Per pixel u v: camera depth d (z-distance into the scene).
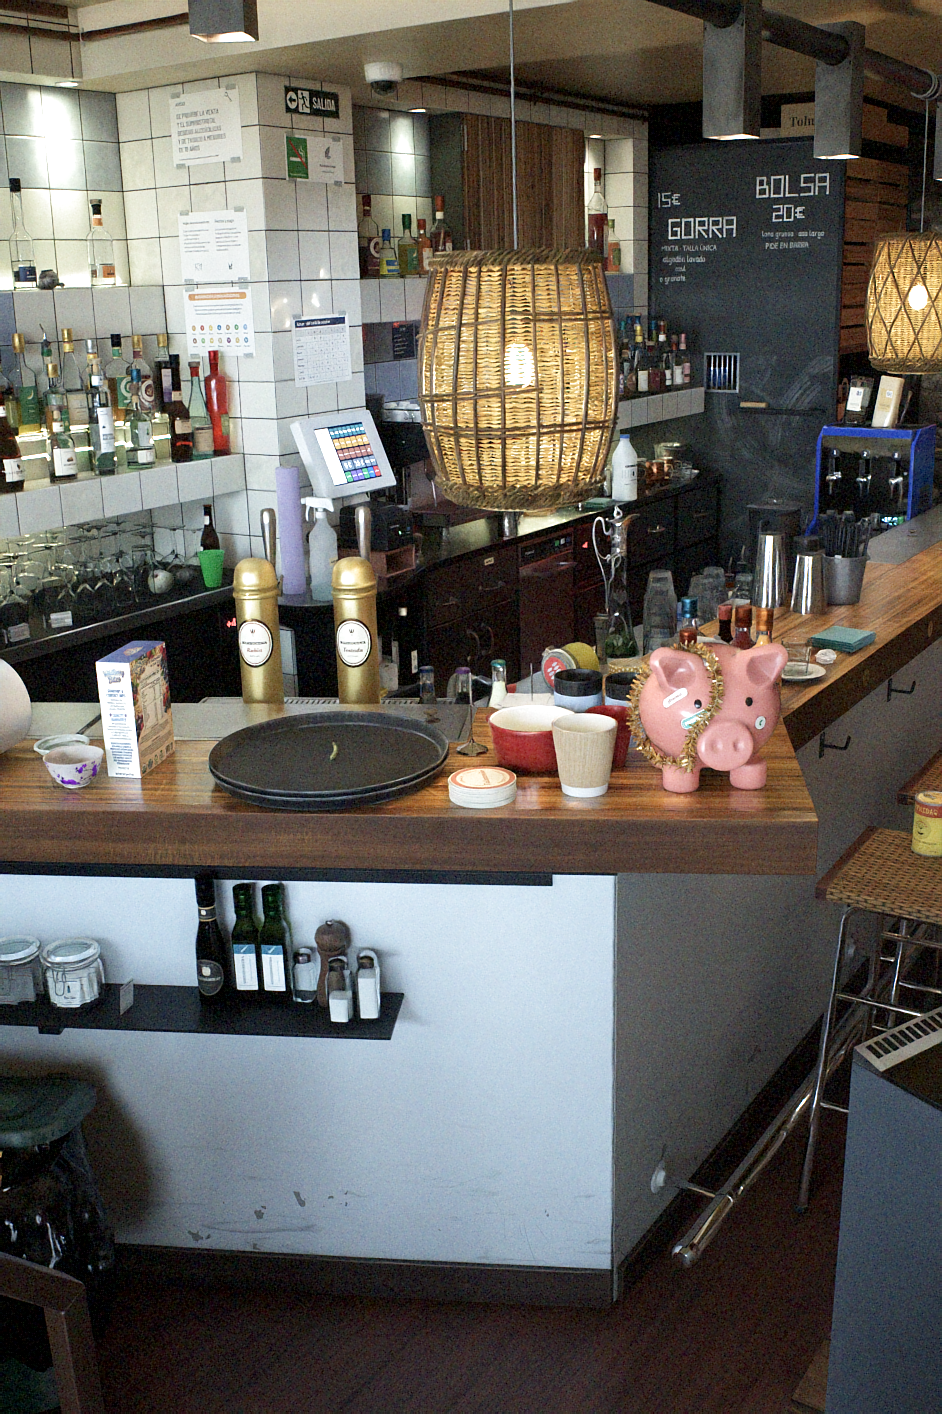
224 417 4.298
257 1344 2.398
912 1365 1.545
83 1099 2.298
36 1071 2.457
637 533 5.941
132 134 4.293
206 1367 2.346
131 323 4.298
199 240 4.251
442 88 4.962
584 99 5.722
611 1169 2.390
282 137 4.101
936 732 3.832
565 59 4.881
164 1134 2.467
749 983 2.827
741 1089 2.883
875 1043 1.550
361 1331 2.424
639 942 2.335
